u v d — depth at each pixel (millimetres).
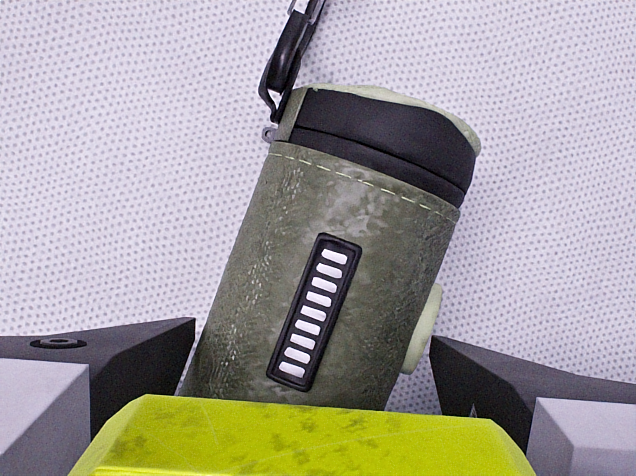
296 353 105
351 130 107
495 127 158
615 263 163
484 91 157
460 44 155
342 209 106
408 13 154
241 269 116
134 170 151
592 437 62
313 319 106
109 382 77
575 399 76
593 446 60
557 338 163
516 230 160
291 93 123
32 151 149
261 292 110
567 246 161
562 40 157
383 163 106
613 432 64
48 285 152
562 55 158
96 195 151
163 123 151
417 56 155
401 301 112
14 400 60
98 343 86
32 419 57
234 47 151
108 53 149
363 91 108
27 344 81
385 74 154
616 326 164
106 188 151
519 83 157
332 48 153
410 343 123
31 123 149
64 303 152
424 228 111
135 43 149
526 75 157
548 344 163
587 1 157
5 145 149
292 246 109
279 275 109
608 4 157
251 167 154
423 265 114
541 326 163
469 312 161
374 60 154
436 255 117
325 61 153
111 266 153
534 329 162
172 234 153
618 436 63
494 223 159
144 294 154
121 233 152
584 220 161
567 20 157
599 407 69
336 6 152
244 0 150
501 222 160
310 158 109
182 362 121
